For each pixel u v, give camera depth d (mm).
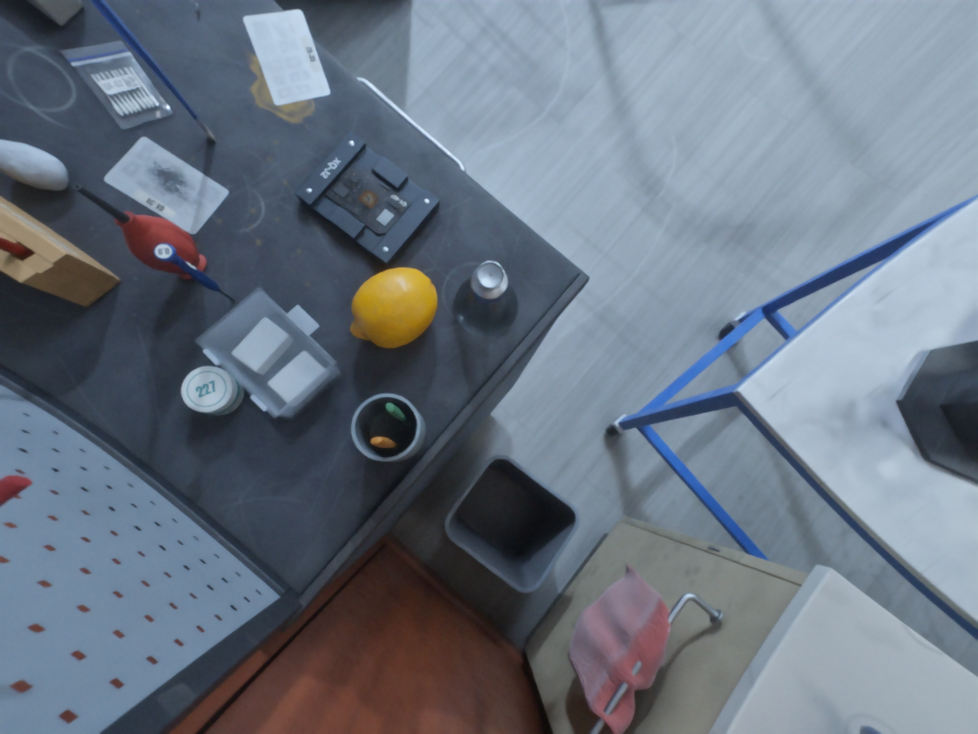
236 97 604
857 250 1579
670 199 1569
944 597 756
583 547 1397
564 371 1468
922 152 1630
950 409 773
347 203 581
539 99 1590
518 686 1091
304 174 596
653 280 1527
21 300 556
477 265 593
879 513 763
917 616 1429
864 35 1672
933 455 771
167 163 586
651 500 1428
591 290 1510
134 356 553
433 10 1608
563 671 1010
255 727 444
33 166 551
